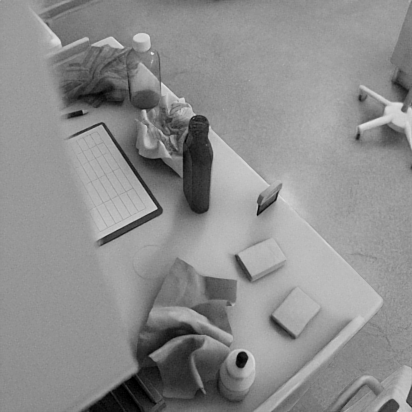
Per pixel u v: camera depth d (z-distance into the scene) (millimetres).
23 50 79
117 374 223
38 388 173
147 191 714
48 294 136
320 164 1985
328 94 2275
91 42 2474
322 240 676
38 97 89
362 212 1839
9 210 103
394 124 2029
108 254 648
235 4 2769
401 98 2296
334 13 2776
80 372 190
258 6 2768
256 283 630
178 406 527
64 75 875
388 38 2645
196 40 2507
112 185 717
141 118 815
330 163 1991
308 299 606
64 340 162
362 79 2370
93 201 697
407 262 1702
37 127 93
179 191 720
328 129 2120
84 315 160
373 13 2821
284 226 688
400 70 2322
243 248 663
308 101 2233
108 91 825
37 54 82
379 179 1949
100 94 848
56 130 98
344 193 1894
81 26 2574
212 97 2217
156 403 509
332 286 630
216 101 2201
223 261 649
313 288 628
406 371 616
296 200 1862
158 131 751
